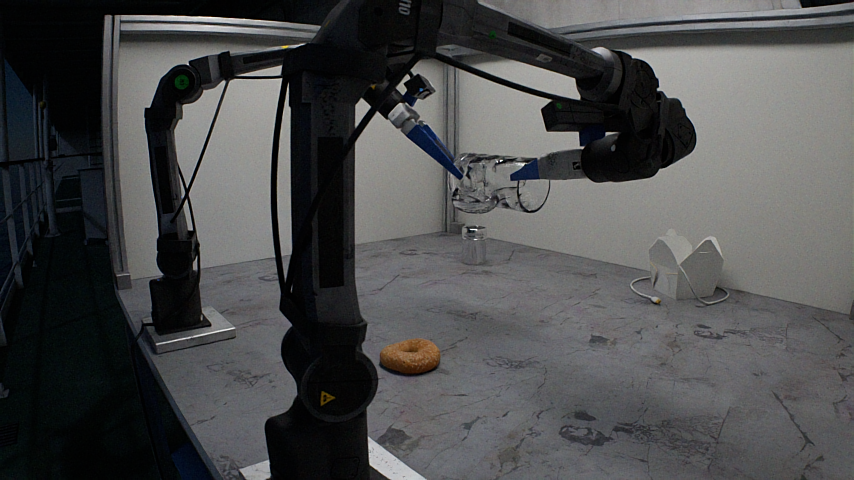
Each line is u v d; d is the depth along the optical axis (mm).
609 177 541
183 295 787
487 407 608
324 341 358
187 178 1203
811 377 605
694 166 1110
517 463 491
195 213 1232
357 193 1546
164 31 1064
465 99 1678
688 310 937
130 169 1103
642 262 1258
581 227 1396
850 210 825
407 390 654
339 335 362
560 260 1368
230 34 1190
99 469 1404
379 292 1084
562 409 596
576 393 635
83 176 4859
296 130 357
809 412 516
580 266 1302
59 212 7791
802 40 846
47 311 2876
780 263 966
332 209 362
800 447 450
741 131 1002
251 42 1246
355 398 380
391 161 1609
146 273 1168
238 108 1260
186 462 1185
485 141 1635
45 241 5256
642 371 687
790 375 621
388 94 338
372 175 1571
